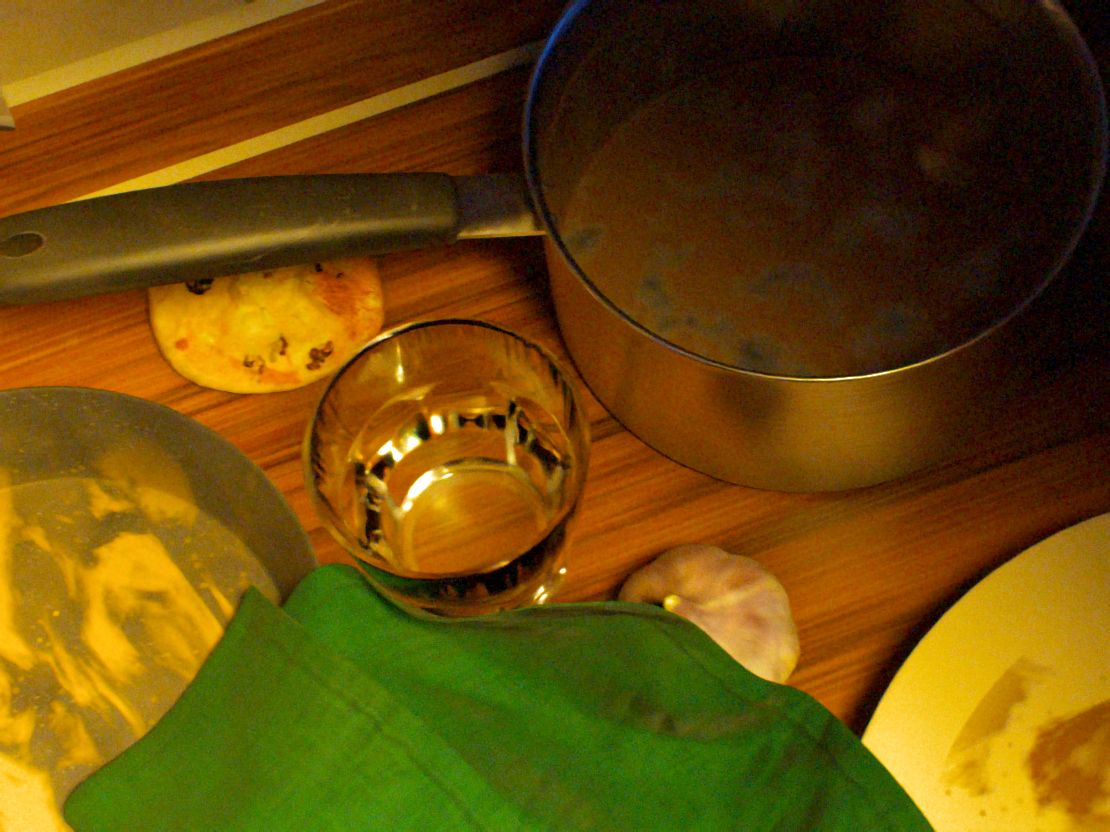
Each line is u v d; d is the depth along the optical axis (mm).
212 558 655
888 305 677
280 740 590
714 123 713
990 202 691
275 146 726
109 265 577
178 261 579
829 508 652
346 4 679
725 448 630
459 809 571
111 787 611
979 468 654
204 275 586
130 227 580
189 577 652
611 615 574
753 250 690
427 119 728
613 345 612
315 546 659
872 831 566
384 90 727
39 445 660
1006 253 682
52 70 670
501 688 616
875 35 702
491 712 610
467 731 600
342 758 580
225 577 652
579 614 568
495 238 704
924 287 679
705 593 597
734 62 722
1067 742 591
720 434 621
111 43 669
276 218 586
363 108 729
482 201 611
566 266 603
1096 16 726
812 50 719
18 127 673
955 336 670
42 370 695
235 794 588
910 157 701
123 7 655
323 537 660
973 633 593
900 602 636
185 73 679
